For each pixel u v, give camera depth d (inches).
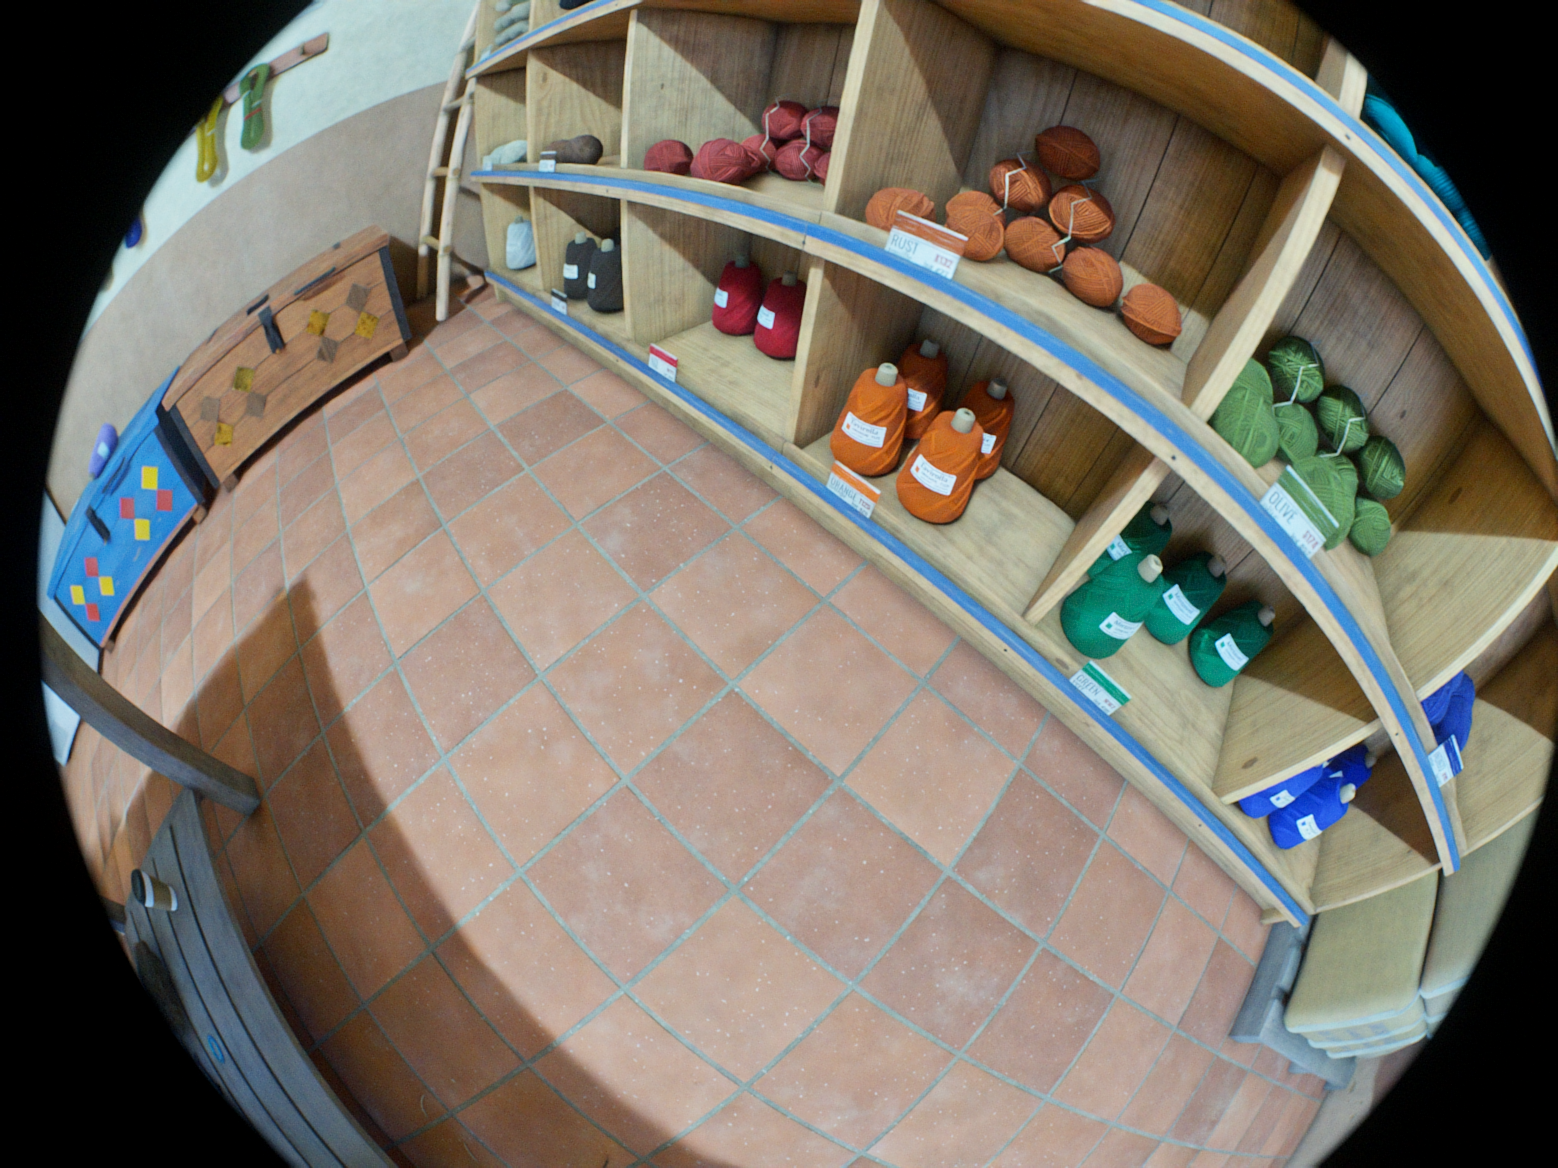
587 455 38.68
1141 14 3.91
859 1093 17.09
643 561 33.83
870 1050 18.80
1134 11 3.97
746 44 20.35
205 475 26.88
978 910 23.99
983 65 15.35
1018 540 32.45
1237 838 21.43
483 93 26.63
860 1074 17.85
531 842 22.66
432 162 37.14
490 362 45.39
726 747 27.80
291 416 34.51
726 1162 13.41
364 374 43.45
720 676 30.17
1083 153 15.57
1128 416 15.38
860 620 33.71
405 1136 7.66
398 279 49.35
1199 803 22.50
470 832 22.04
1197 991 19.70
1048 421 31.77
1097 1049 18.15
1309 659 20.06
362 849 19.16
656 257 32.97
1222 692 28.11
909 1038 19.32
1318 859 20.26
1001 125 19.13
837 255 19.55
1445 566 8.44
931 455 27.84
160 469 17.03
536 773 24.89
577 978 18.96
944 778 28.44
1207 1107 12.33
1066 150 15.76
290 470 33.45
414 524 32.48
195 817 9.78
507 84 27.79
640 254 31.63
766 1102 16.38
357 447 36.33
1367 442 12.87
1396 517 13.61
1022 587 30.20
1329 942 14.29
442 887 19.74
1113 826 27.41
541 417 40.82
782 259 37.90
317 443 36.04
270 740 20.10
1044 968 21.90
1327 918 16.39
